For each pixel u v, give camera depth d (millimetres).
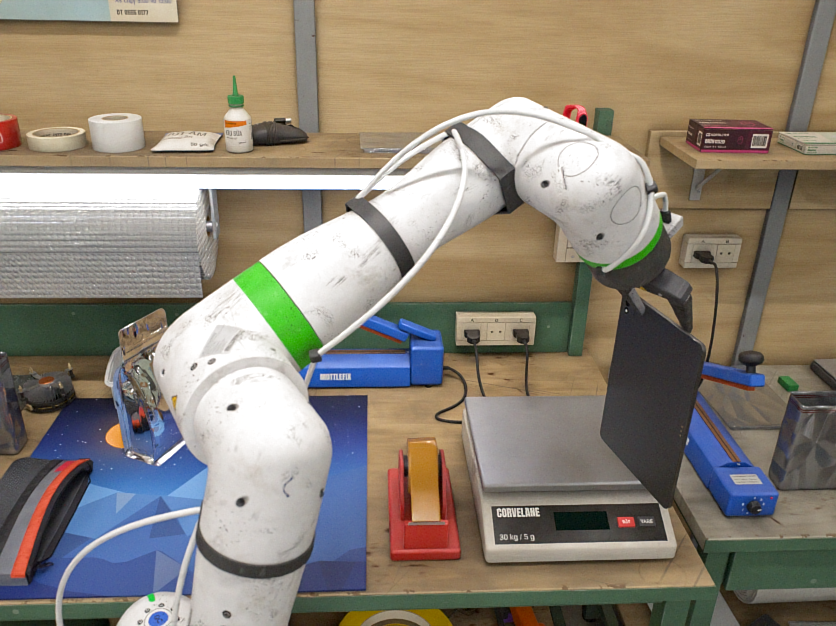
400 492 1206
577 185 759
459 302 1717
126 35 1464
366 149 1364
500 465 1227
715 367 1441
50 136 1385
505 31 1499
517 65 1529
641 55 1534
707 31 1521
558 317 1742
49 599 1081
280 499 626
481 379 1664
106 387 1600
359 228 805
